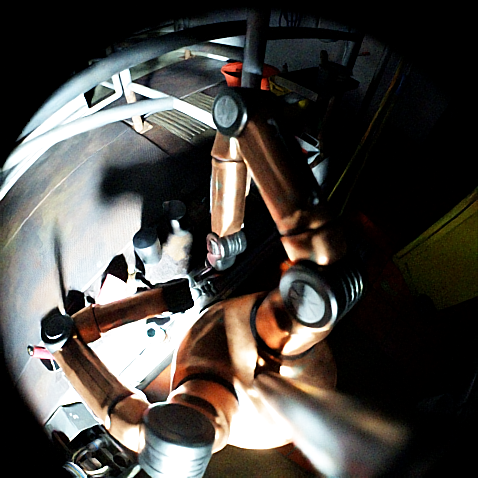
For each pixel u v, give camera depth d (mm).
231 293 1353
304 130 1147
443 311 1657
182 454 236
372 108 1118
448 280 1259
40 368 653
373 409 84
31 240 815
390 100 1004
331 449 78
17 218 850
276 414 200
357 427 76
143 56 237
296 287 358
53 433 560
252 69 393
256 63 377
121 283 745
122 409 279
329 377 475
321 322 347
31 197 899
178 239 879
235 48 365
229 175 426
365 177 2054
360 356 1507
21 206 877
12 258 774
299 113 1134
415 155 2344
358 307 1623
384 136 2382
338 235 334
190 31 246
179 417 292
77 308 760
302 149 1038
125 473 939
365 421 76
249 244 1189
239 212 489
